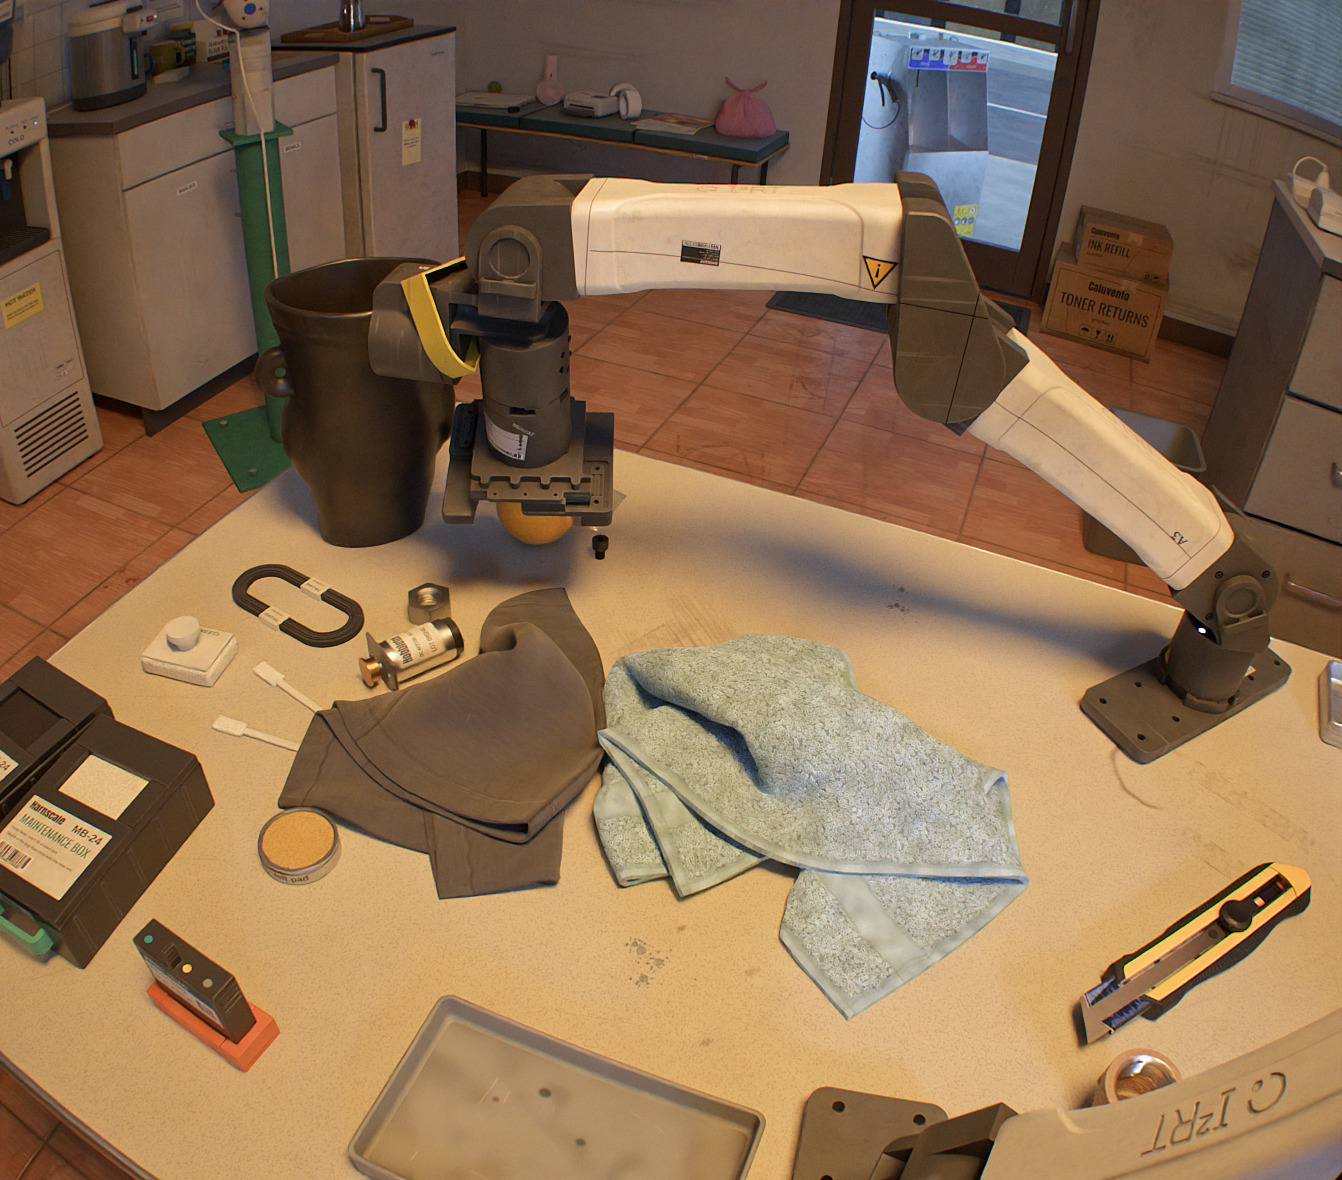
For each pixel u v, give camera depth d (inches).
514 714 24.50
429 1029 18.32
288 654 27.39
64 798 20.40
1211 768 25.72
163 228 86.28
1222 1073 8.86
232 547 31.13
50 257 79.77
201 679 25.89
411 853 22.45
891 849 22.45
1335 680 28.56
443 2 142.29
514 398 24.53
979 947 21.18
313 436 28.65
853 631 29.65
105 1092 16.72
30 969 18.62
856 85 133.89
